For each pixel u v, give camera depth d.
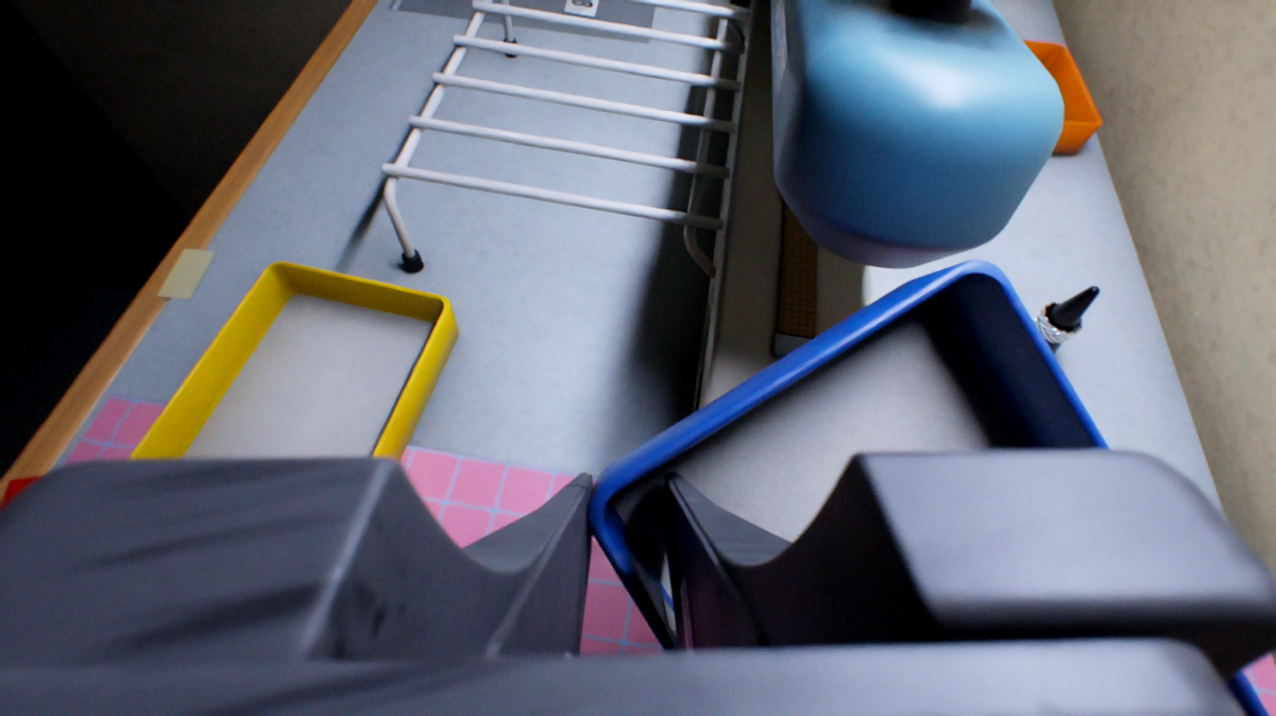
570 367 0.351
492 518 0.303
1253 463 0.341
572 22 0.405
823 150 0.166
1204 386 0.380
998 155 0.153
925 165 0.155
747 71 0.394
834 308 0.301
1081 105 0.479
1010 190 0.164
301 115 0.437
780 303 0.298
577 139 0.447
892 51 0.155
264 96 0.881
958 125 0.149
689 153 0.449
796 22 0.203
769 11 0.430
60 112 0.959
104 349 0.333
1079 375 0.376
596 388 0.345
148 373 0.328
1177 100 0.440
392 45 0.485
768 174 0.346
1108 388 0.373
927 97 0.149
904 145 0.154
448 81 0.365
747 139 0.360
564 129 0.452
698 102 0.480
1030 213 0.446
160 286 0.356
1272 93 0.367
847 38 0.164
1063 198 0.457
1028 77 0.154
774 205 0.334
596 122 0.458
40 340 1.311
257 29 0.789
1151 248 0.441
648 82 0.487
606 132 0.454
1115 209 0.455
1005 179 0.160
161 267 0.363
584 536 0.123
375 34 0.491
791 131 0.176
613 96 0.475
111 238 1.455
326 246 0.380
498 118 0.452
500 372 0.345
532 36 0.506
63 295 1.370
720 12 0.425
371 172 0.415
